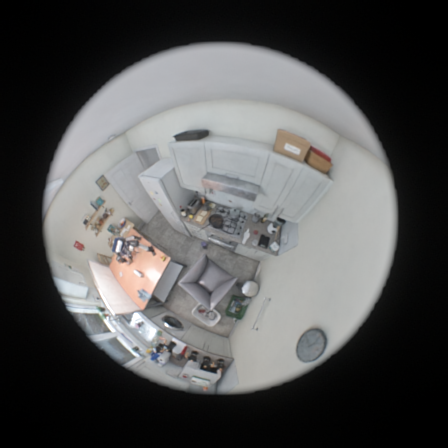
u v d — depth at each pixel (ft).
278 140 1.875
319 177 1.848
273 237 5.131
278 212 3.649
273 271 4.248
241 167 2.896
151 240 8.085
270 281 4.016
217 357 1.684
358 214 0.792
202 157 3.071
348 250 0.904
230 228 5.458
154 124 3.086
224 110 2.182
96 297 1.803
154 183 3.693
